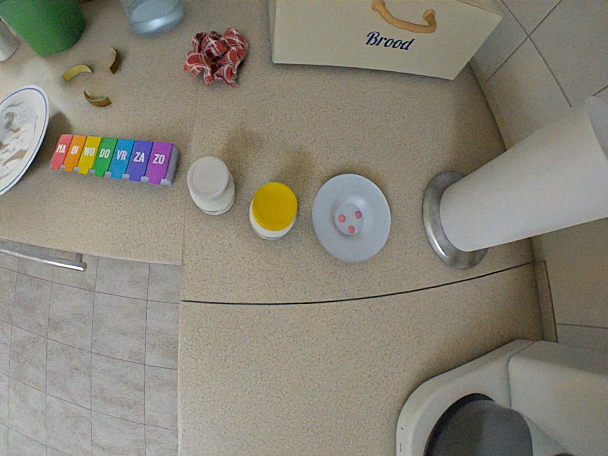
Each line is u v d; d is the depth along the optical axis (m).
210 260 0.308
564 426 0.103
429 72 0.393
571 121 0.118
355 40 0.355
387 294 0.295
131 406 0.883
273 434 0.221
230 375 0.253
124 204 0.338
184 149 0.367
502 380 0.183
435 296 0.271
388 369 0.242
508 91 0.330
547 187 0.139
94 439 0.797
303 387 0.243
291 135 0.370
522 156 0.170
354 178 0.322
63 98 0.422
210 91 0.406
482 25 0.278
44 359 0.945
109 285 1.114
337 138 0.366
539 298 0.242
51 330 1.010
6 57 0.493
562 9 0.197
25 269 1.132
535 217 0.156
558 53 0.218
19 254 0.504
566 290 0.202
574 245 0.201
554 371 0.130
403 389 0.229
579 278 0.186
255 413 0.233
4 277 1.107
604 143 0.093
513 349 0.200
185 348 0.266
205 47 0.416
